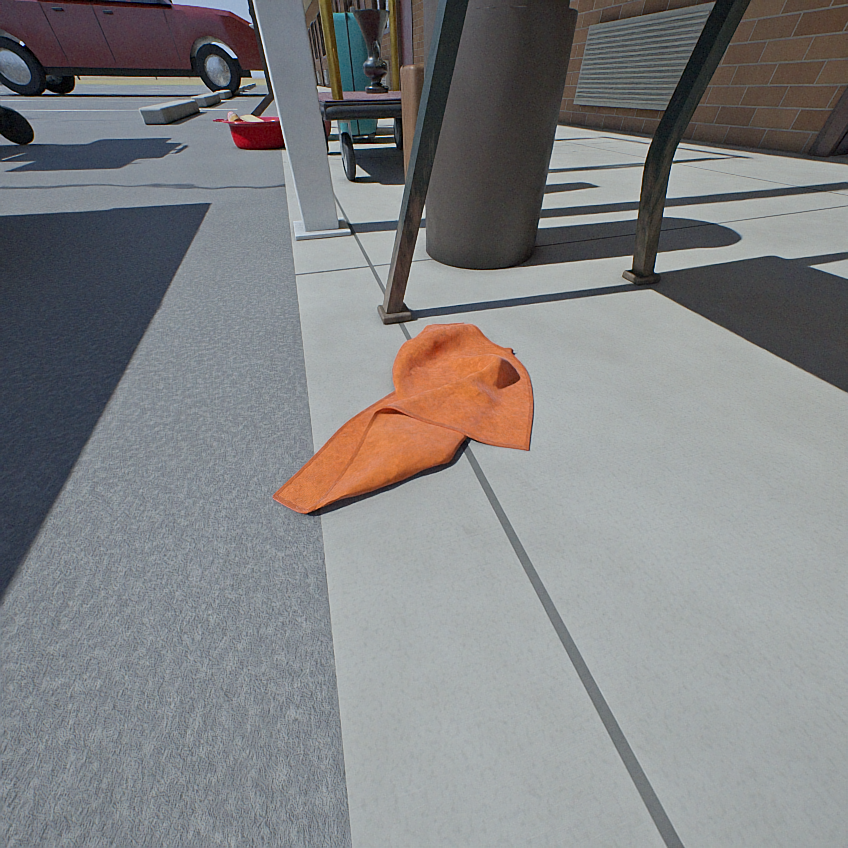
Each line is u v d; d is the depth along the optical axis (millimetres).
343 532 327
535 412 443
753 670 250
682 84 531
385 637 265
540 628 269
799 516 335
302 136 826
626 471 375
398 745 223
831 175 1377
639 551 312
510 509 343
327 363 526
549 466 381
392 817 202
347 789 210
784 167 1512
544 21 548
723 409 443
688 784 211
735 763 217
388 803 206
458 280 739
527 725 229
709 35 497
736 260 792
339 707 237
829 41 1594
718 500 348
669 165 580
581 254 837
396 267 560
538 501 349
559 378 493
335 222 953
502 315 627
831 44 1590
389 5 1805
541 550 313
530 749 221
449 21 406
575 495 354
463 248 756
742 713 234
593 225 998
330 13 1130
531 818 201
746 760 218
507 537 322
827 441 403
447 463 385
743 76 1891
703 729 228
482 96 596
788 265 766
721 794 208
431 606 281
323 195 908
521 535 323
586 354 535
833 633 266
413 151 487
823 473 371
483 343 546
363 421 431
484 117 612
